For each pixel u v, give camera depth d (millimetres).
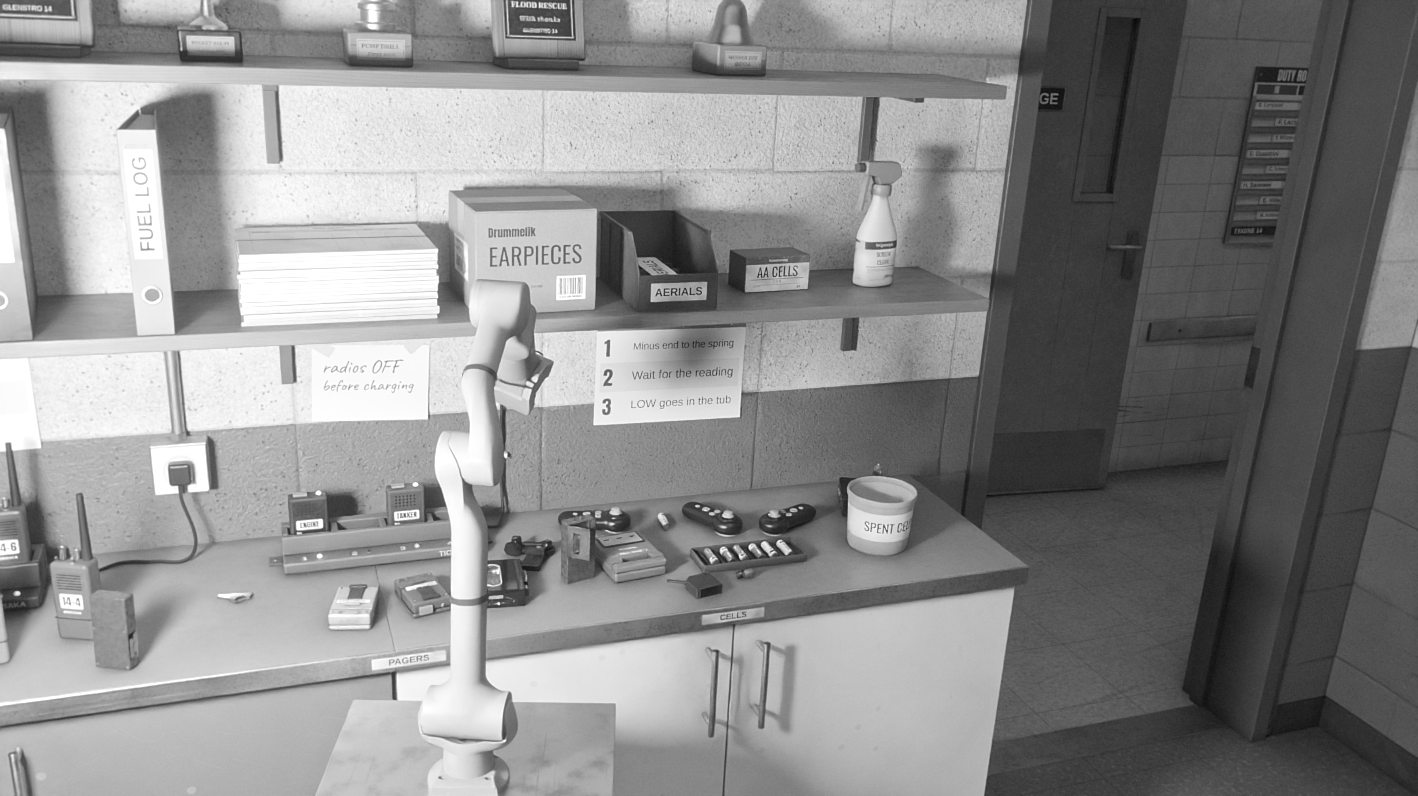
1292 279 3080
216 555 2127
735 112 2255
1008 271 2561
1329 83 2925
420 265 1912
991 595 2277
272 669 1802
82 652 1814
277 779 1894
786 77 2080
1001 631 2315
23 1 1707
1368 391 3066
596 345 2309
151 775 1820
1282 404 3147
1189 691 3541
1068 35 4306
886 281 2304
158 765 1819
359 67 1826
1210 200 4902
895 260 2473
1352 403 3060
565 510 2379
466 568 1533
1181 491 5027
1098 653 3746
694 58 2101
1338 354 2973
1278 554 3193
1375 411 3098
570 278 2004
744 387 2448
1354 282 2916
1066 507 4808
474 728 1574
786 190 2341
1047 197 4493
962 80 2235
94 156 1916
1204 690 3467
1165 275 4947
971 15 2356
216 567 2086
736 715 2162
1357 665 3289
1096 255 4628
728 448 2481
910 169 2421
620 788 2126
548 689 2010
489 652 1918
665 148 2231
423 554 2137
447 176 2113
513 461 2327
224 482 2151
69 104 1881
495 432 1499
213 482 2144
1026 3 2389
